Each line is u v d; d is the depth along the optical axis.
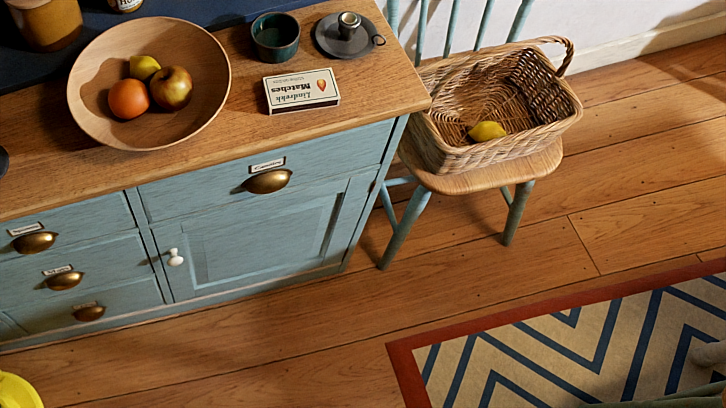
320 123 0.946
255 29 1.034
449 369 1.438
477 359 1.421
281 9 1.053
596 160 1.508
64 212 1.133
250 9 1.063
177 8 1.120
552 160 1.162
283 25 1.029
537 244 1.482
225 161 0.997
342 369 1.546
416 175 1.268
